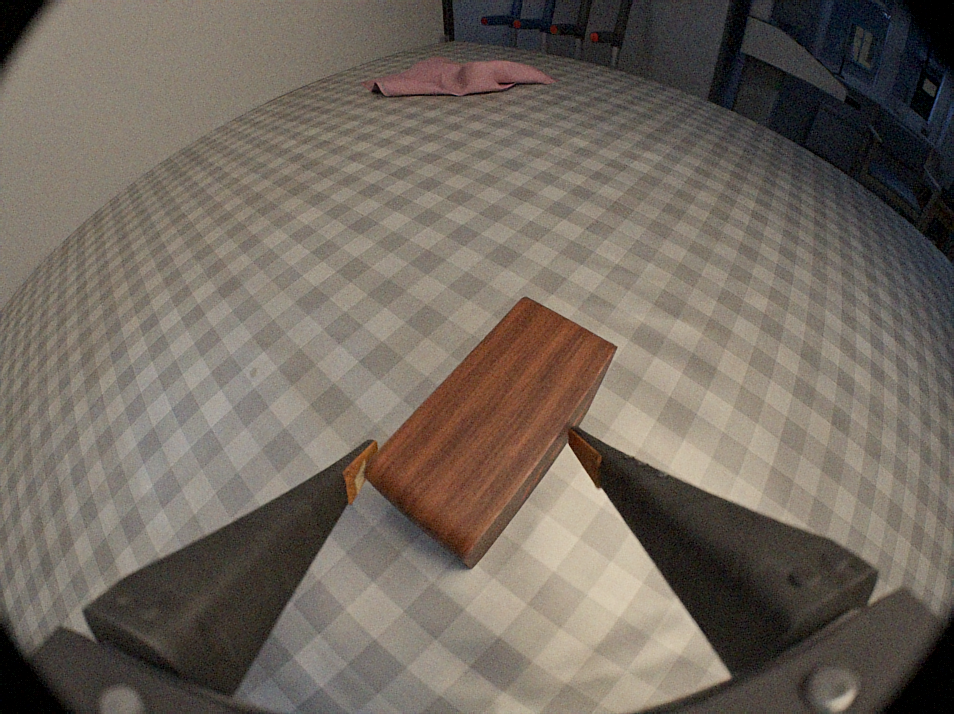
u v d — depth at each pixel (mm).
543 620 145
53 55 203
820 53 1426
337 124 467
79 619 113
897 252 306
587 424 202
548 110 463
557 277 267
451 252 286
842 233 316
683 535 59
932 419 170
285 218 330
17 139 227
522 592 153
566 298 255
